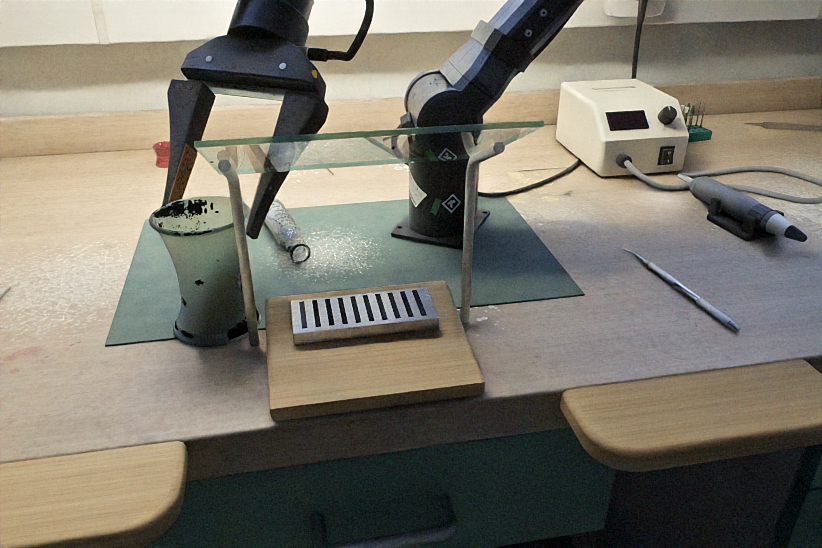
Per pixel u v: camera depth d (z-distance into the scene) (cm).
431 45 98.2
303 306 54.0
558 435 54.6
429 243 69.7
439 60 99.5
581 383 50.6
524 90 104.1
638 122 84.5
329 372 49.2
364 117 99.2
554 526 59.8
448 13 92.0
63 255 68.0
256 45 55.7
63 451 44.4
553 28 62.6
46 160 91.4
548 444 54.9
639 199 80.4
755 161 91.6
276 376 48.8
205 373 51.6
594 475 57.7
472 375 49.3
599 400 49.1
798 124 102.8
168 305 59.5
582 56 103.4
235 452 46.7
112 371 51.7
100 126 92.7
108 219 75.3
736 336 55.9
